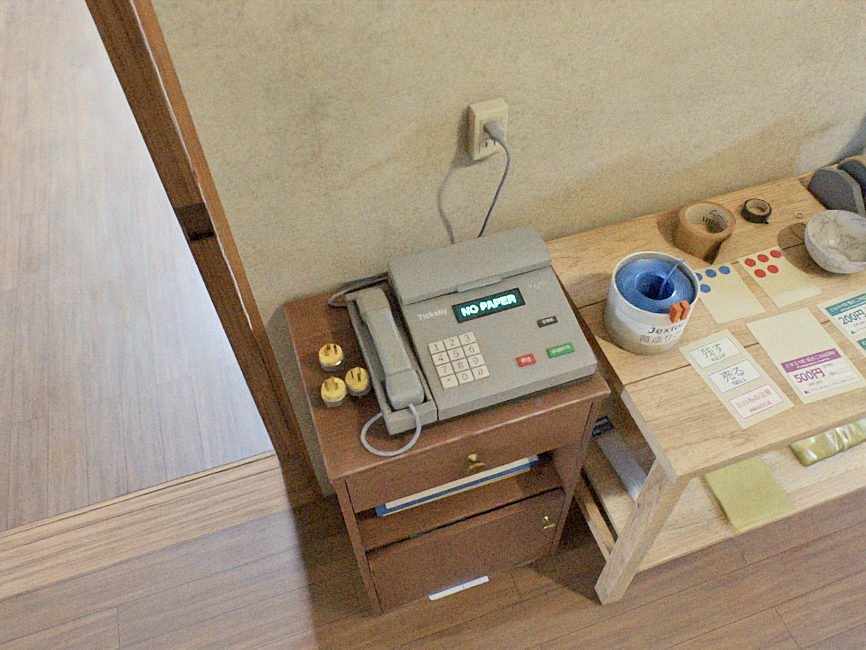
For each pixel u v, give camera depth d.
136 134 2.804
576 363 1.063
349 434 1.058
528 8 0.958
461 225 1.235
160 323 2.203
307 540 1.760
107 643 1.620
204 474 1.879
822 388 1.110
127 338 2.169
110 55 0.961
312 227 1.127
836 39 1.191
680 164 1.302
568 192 1.261
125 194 2.583
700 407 1.095
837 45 1.202
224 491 1.847
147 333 2.179
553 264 1.289
